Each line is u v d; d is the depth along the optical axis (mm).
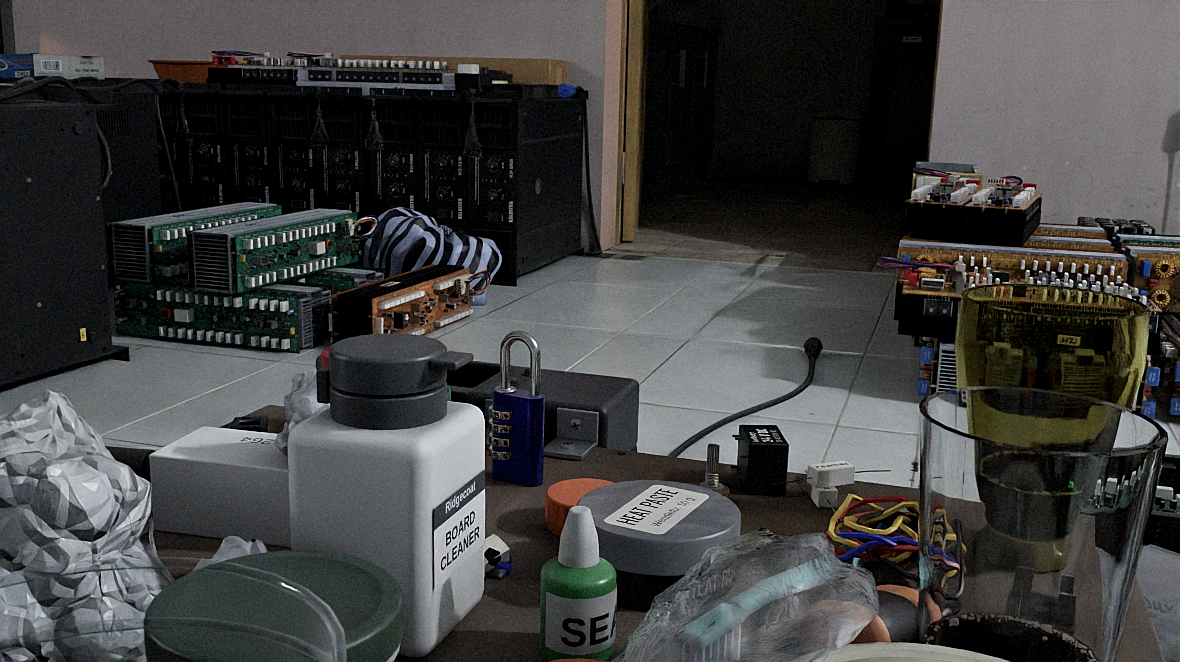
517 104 2907
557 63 3444
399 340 431
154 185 2953
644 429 1821
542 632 421
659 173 5234
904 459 1705
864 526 494
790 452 1725
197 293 2296
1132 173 3085
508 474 603
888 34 5358
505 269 3017
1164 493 1194
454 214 3023
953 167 3161
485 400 682
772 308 2802
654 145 5137
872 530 491
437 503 410
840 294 3006
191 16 3934
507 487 597
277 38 3843
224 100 3195
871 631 386
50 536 387
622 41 3630
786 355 2330
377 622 280
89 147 2021
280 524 514
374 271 2515
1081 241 2386
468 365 763
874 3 5944
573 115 3329
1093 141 3100
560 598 410
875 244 3939
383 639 279
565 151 3292
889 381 2146
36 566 388
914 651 345
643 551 455
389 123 3027
